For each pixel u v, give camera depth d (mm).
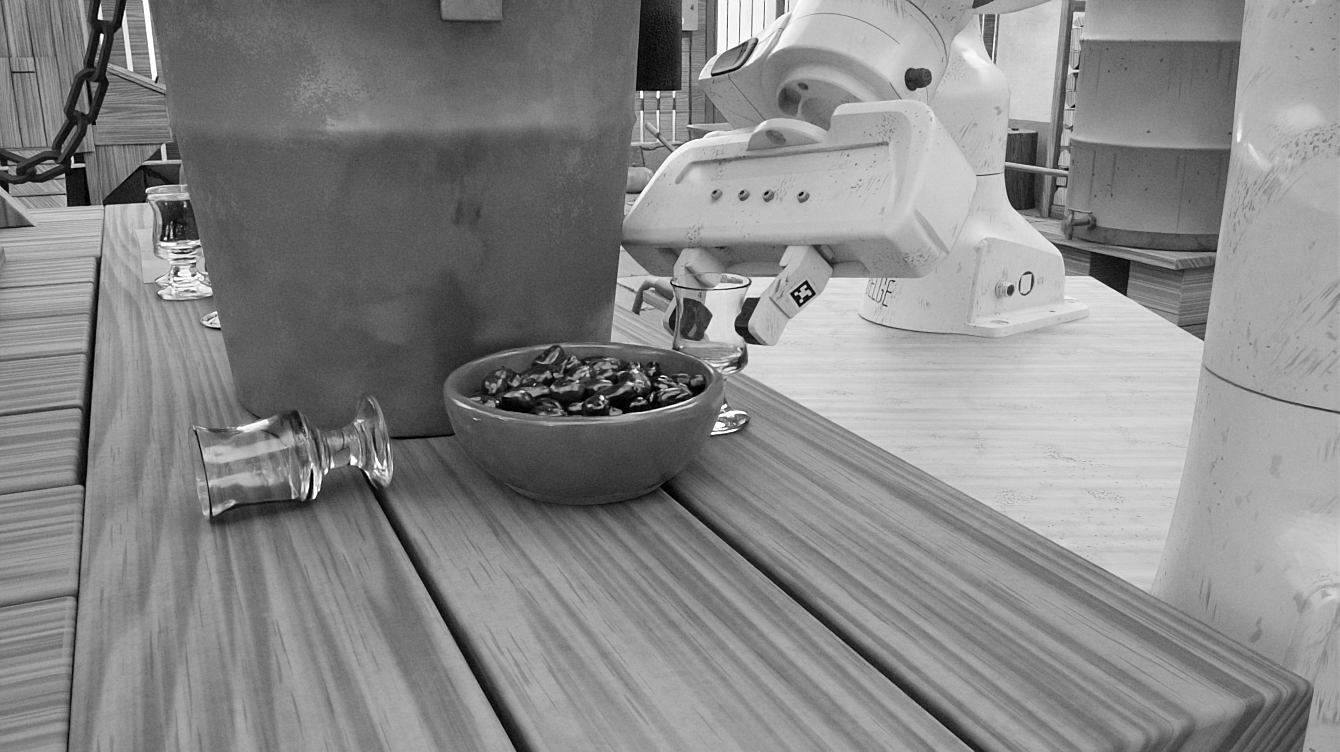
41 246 1037
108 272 926
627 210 6642
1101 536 625
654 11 625
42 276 910
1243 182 406
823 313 1122
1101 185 3321
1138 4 3137
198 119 517
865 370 933
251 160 506
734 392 622
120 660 355
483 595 397
